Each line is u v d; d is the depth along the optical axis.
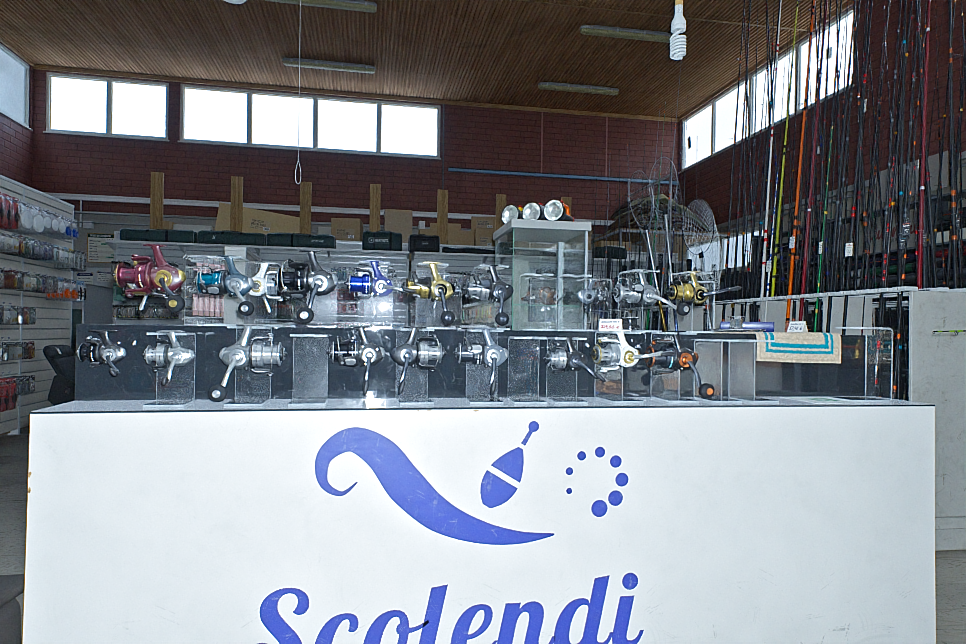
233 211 8.200
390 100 10.260
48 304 6.143
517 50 8.553
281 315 3.465
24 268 5.714
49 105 9.398
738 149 9.351
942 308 2.978
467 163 10.480
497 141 10.575
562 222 2.896
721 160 9.794
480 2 7.326
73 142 9.421
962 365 2.994
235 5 7.485
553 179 10.745
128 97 9.625
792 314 3.975
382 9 7.525
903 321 4.979
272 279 1.743
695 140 10.722
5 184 5.408
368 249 8.157
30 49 8.843
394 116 10.339
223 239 7.843
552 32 8.048
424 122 10.427
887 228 3.106
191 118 9.781
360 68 9.022
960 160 5.570
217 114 9.849
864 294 3.389
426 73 9.343
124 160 9.542
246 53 8.778
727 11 7.477
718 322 4.638
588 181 10.857
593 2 7.281
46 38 8.499
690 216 9.835
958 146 4.213
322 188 10.056
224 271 1.724
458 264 8.620
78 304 9.405
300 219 8.350
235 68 9.294
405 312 8.485
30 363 5.839
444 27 7.955
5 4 7.612
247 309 1.636
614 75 9.326
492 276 1.865
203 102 9.814
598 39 8.191
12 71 8.921
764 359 1.876
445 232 8.695
